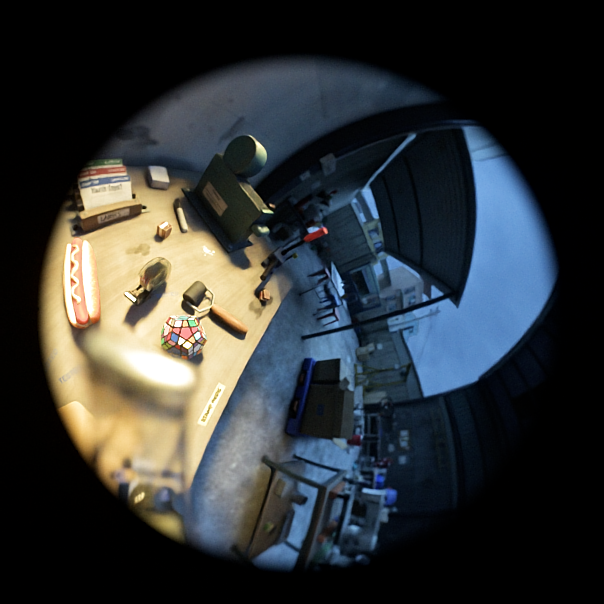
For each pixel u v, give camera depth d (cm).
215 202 24.0
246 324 31.8
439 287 114.3
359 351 560.2
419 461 144.8
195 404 14.6
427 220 91.5
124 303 8.6
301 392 136.1
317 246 515.6
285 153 37.2
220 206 24.9
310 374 157.4
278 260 46.4
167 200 14.6
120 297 8.0
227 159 15.2
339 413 117.6
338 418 113.0
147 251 12.4
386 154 54.8
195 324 15.4
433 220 80.8
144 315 11.7
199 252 23.7
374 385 498.0
